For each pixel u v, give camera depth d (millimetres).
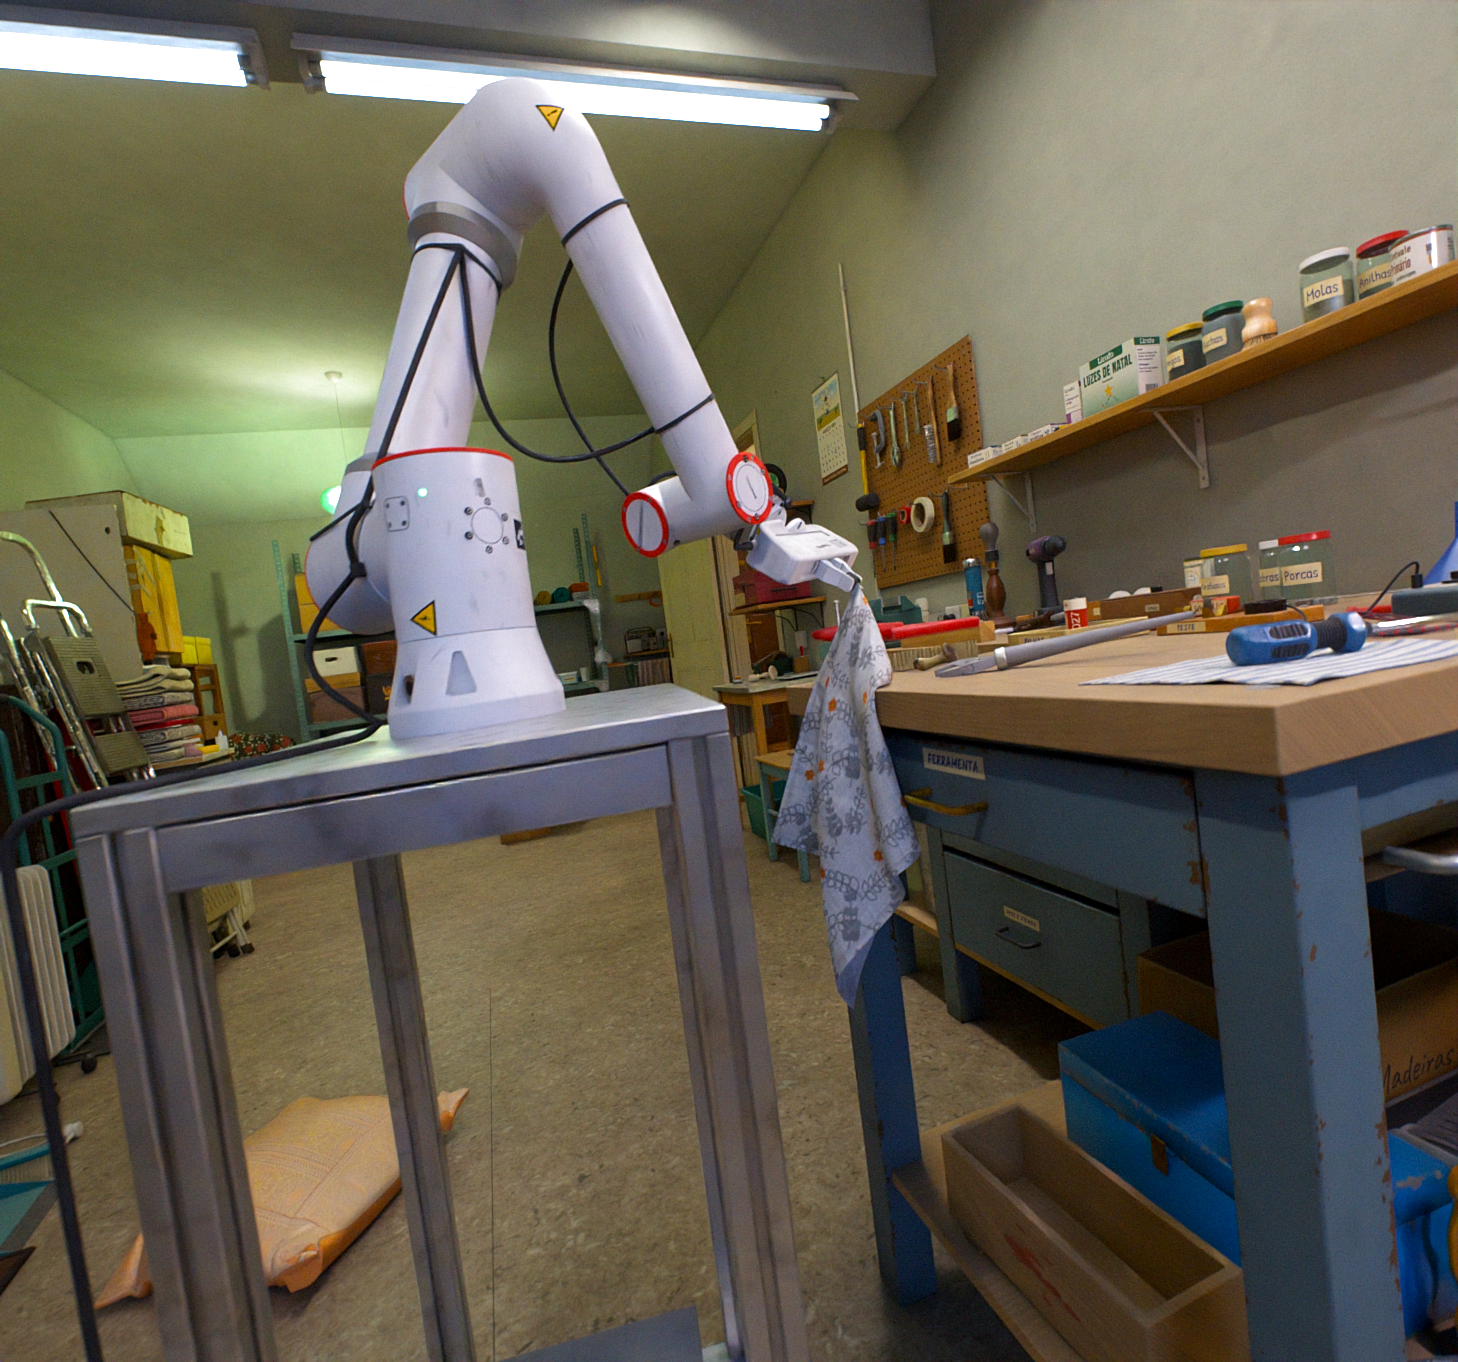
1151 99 1696
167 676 3273
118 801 428
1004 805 733
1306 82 1401
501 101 736
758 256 3820
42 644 2776
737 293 4149
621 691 869
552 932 2934
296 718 5854
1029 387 2171
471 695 602
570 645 6498
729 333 4344
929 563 2725
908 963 2172
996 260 2227
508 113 734
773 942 2535
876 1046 1111
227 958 3185
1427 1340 774
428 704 600
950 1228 1000
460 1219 1448
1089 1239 924
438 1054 2102
